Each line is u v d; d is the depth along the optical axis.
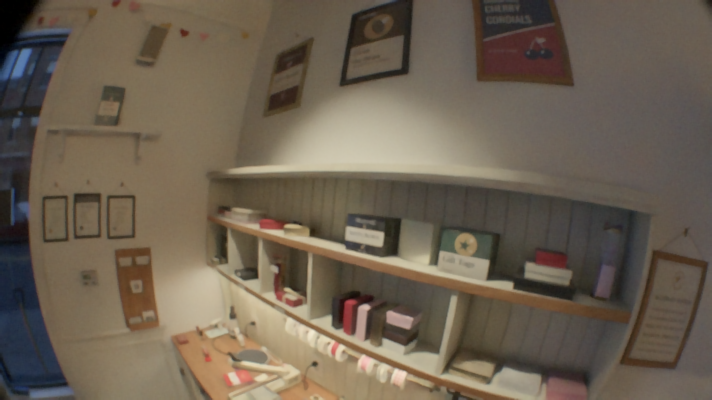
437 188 0.925
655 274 0.495
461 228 0.801
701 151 0.331
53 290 0.645
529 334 0.751
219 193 1.653
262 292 1.254
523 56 0.704
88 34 0.481
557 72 0.645
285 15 1.465
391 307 0.956
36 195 0.507
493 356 0.821
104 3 0.444
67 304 0.735
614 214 0.585
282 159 1.419
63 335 0.668
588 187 0.485
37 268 0.533
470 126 0.855
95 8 0.390
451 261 0.757
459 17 0.816
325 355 1.278
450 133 0.899
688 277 0.400
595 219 0.626
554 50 0.631
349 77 1.133
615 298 0.544
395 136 1.023
